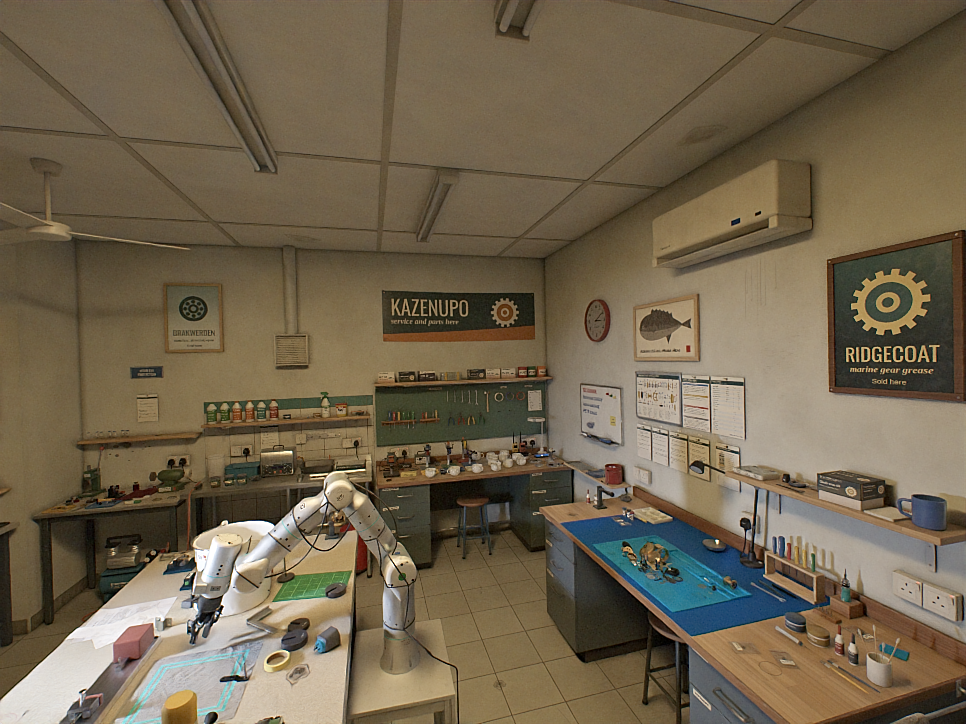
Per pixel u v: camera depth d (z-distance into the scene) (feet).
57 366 10.608
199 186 8.201
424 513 11.791
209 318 12.185
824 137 5.698
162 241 11.770
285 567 6.541
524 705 7.218
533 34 4.542
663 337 8.870
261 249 12.566
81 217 9.734
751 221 6.091
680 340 8.386
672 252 7.739
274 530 4.847
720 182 7.390
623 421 10.442
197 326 12.108
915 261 4.752
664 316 8.822
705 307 7.796
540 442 14.882
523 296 14.681
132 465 11.755
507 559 12.444
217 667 4.675
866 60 5.082
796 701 4.037
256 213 9.755
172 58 4.765
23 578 9.503
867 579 5.341
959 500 4.480
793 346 6.194
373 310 13.401
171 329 11.943
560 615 8.710
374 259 13.402
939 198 4.571
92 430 11.514
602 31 4.523
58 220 9.894
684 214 7.359
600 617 8.215
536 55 4.860
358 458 13.199
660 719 6.876
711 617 5.337
